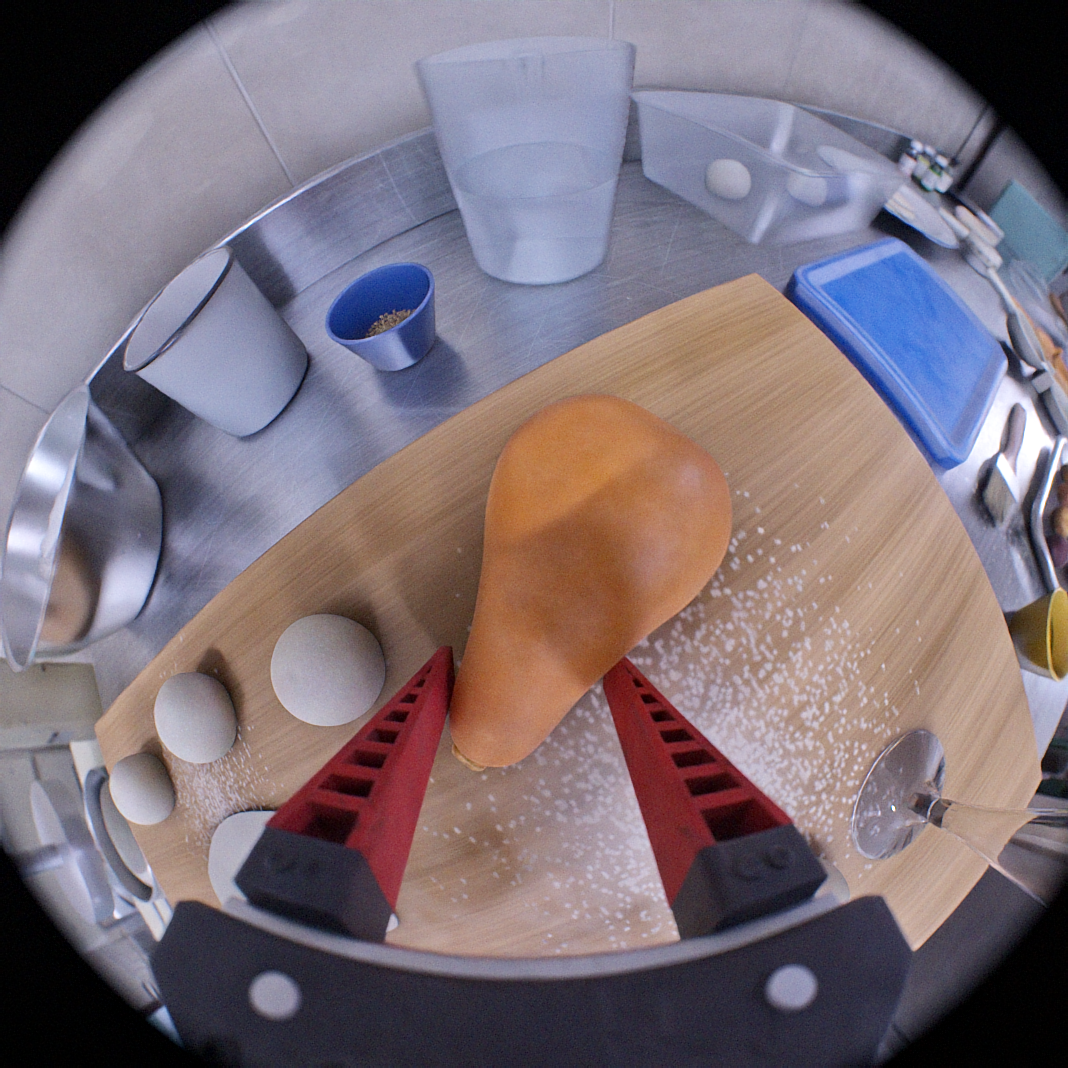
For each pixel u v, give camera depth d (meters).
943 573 0.126
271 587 0.144
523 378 0.159
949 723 0.108
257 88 0.083
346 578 0.143
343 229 0.206
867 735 0.113
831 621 0.127
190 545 0.183
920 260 0.204
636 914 0.103
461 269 0.219
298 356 0.193
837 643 0.124
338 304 0.171
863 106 0.211
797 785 0.112
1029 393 0.178
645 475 0.073
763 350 0.158
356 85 0.120
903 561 0.129
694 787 0.060
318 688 0.102
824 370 0.155
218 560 0.179
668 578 0.079
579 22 0.119
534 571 0.082
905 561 0.129
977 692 0.108
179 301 0.139
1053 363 0.166
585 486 0.075
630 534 0.074
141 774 0.104
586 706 0.127
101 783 0.240
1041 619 0.105
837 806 0.107
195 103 0.065
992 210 0.274
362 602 0.140
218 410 0.162
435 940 0.103
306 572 0.144
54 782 0.142
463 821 0.118
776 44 0.135
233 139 0.106
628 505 0.073
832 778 0.111
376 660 0.121
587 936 0.102
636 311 0.200
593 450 0.076
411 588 0.140
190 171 0.104
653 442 0.076
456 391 0.193
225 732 0.118
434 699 0.094
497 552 0.090
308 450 0.191
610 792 0.118
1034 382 0.178
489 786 0.121
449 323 0.206
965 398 0.167
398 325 0.158
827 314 0.186
